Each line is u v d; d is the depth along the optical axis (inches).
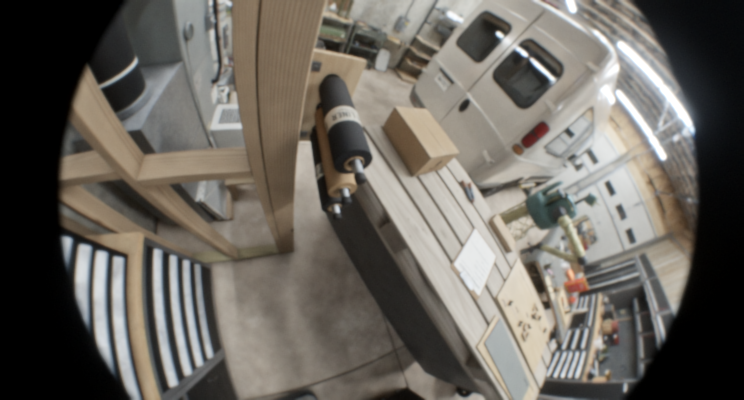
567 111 43.83
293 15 6.97
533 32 43.51
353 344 51.60
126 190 22.34
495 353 23.37
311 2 6.66
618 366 34.37
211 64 39.56
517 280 34.34
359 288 62.20
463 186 40.93
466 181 42.97
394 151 36.61
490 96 65.30
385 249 39.64
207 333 27.48
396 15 117.10
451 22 117.50
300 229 63.50
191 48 25.66
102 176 7.42
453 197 38.55
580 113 45.55
